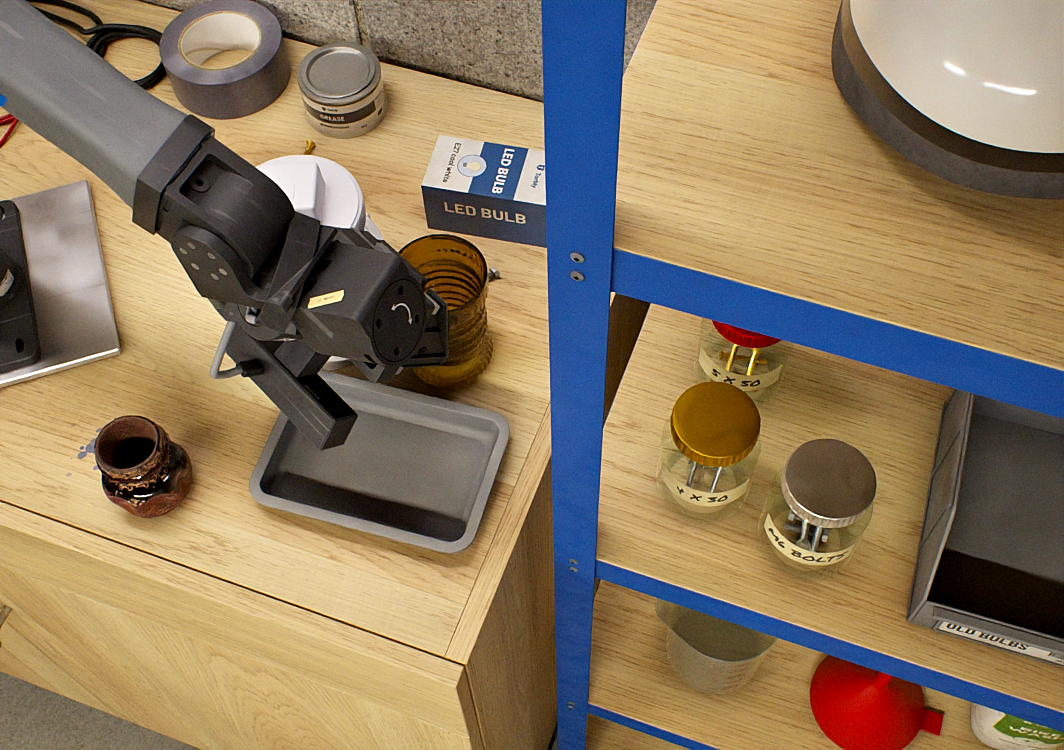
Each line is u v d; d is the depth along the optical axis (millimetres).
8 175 1153
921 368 583
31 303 1055
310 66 1150
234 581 932
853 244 587
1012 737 1195
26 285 1061
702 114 633
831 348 595
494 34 1132
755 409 877
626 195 606
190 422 1006
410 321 770
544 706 1477
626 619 1324
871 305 568
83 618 1175
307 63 1148
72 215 1114
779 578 921
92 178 1148
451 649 899
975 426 981
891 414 993
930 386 1006
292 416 860
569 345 676
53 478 982
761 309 589
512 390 1014
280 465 974
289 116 1183
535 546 1044
